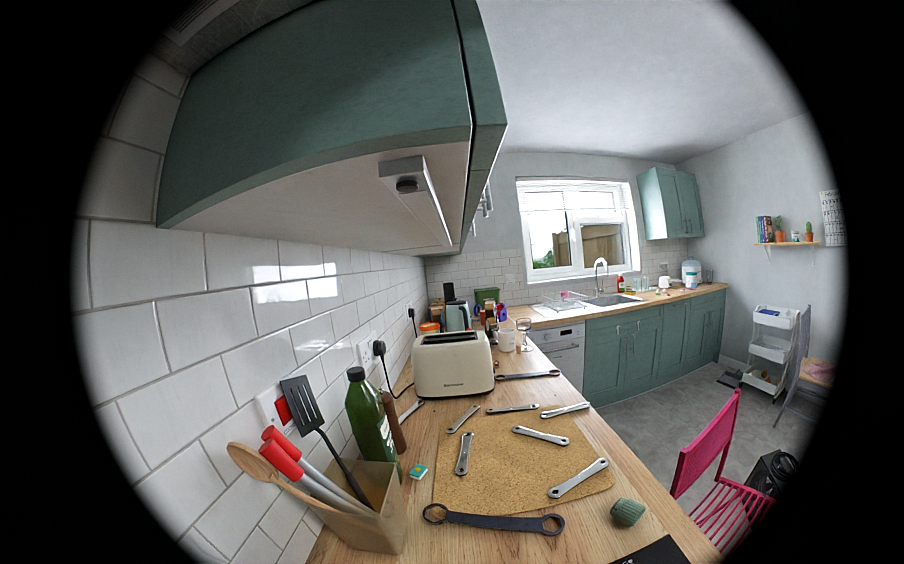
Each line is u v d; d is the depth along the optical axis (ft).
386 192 0.693
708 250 6.004
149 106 0.212
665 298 5.131
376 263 2.795
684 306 5.242
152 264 0.366
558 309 6.002
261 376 0.841
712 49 1.298
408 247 2.783
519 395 2.338
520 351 3.466
